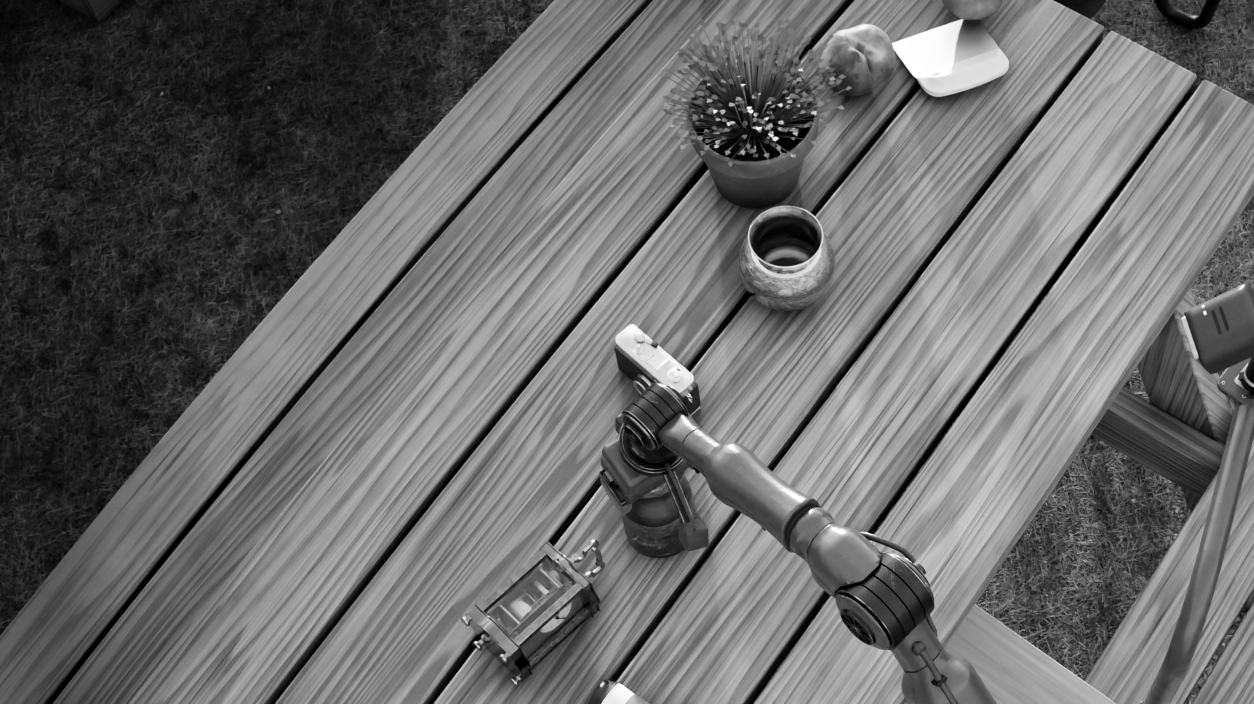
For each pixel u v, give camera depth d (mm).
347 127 3054
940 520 2025
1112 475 2890
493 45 3125
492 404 2047
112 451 2826
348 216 2992
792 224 2058
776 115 2041
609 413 2051
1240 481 1779
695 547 1776
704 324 2095
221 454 2340
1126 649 2306
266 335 2403
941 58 2231
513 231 2474
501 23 3143
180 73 3084
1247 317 1662
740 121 2020
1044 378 2091
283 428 2357
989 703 1662
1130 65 2253
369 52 3111
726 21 2246
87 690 2222
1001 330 2110
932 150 2192
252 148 3033
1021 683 2167
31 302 2914
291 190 3006
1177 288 2142
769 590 1987
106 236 2962
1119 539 2853
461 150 2516
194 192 2998
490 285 2100
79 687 2223
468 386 2054
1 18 3118
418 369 2058
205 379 2877
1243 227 3063
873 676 1959
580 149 2525
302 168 3022
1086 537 2851
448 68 3105
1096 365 2101
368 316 2434
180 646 1932
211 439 2347
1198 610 1747
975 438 2061
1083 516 2863
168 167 3014
